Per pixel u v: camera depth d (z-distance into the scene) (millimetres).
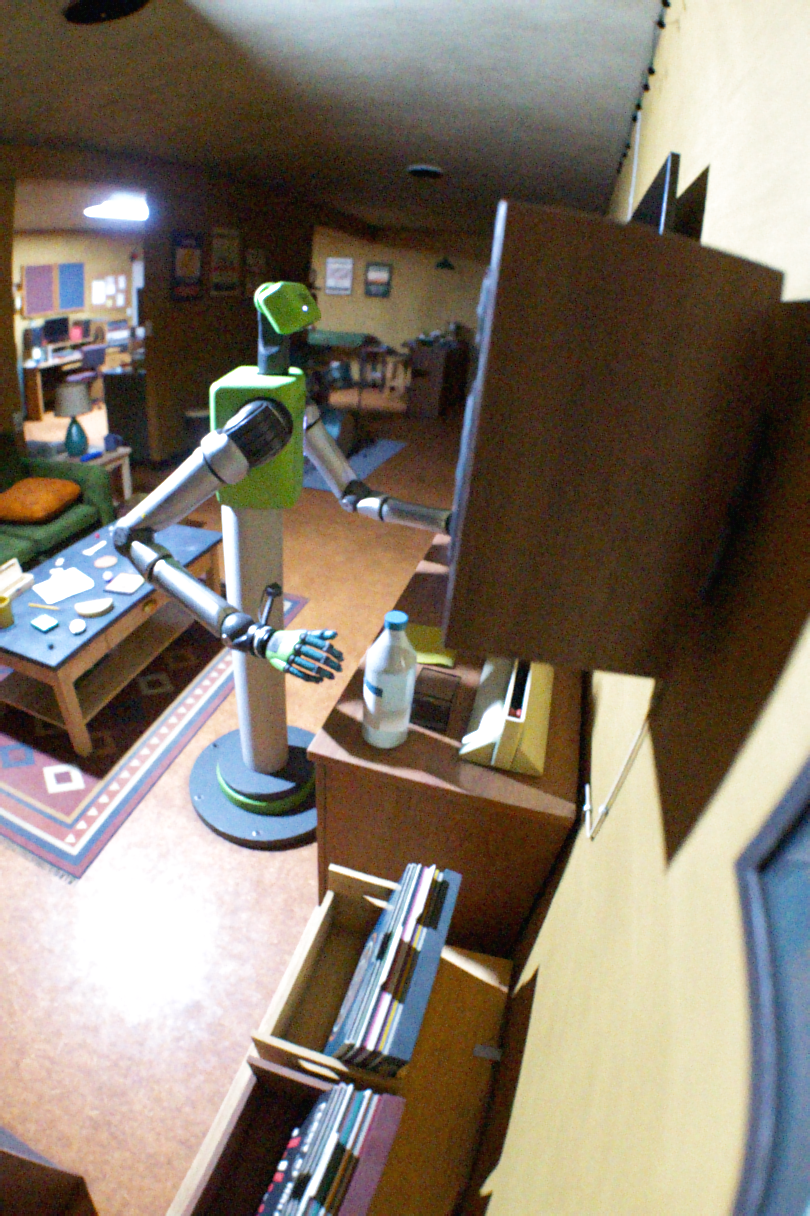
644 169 1484
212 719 2154
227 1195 591
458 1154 705
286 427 1086
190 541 2420
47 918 1350
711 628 510
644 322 355
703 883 376
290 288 1026
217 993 1268
